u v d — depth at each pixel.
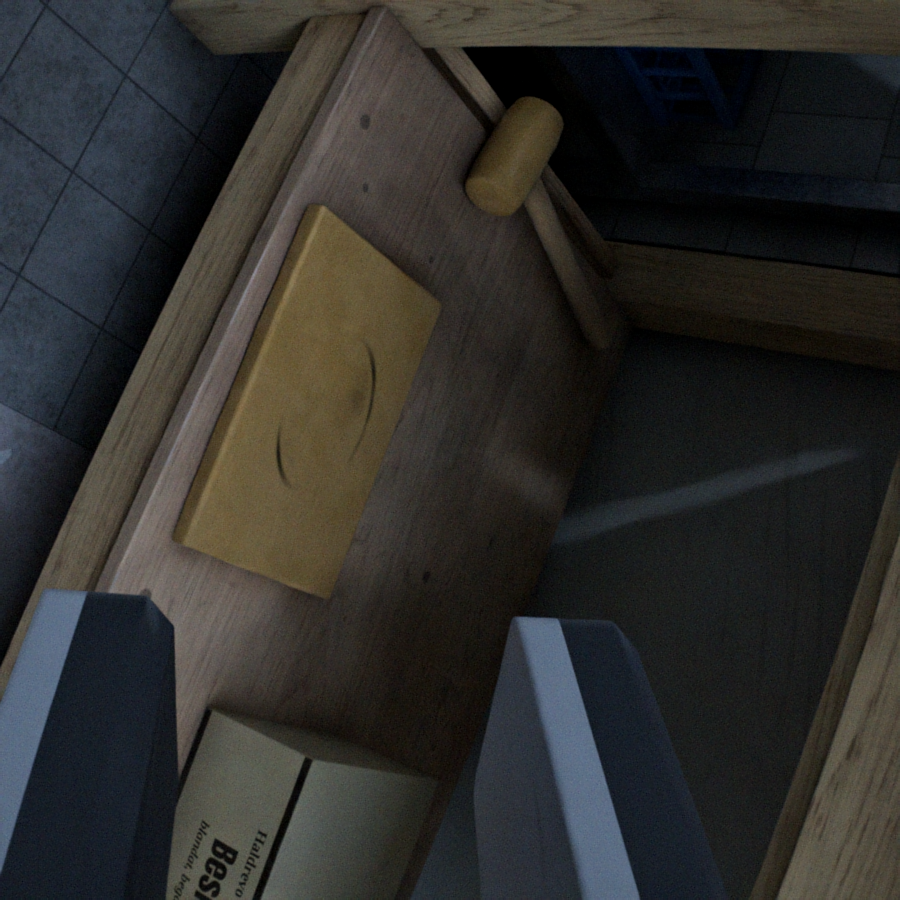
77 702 0.064
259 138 0.846
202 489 0.757
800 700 1.051
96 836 0.056
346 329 0.836
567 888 0.059
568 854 0.059
